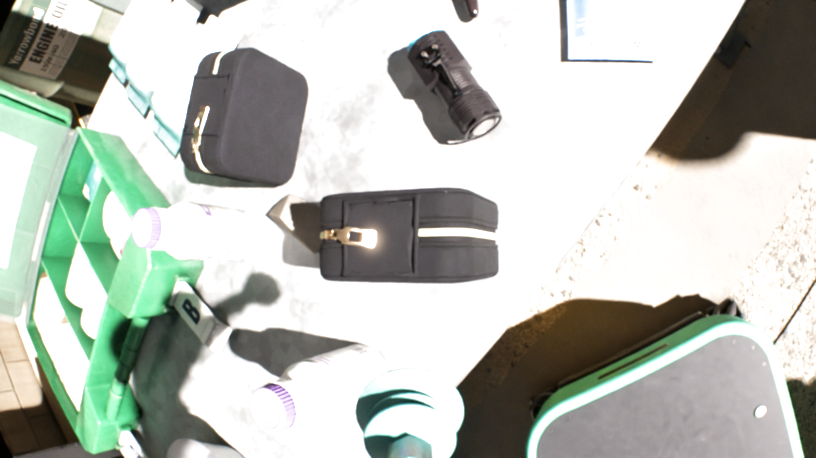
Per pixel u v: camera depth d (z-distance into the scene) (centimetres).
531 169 34.7
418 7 38.5
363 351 36.6
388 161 38.7
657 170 98.8
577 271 104.1
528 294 34.4
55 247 51.5
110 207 45.1
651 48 31.2
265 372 42.2
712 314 87.2
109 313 41.9
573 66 33.9
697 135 95.7
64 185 48.4
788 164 87.4
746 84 91.4
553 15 34.5
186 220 34.4
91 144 44.7
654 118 31.7
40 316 49.7
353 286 39.3
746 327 68.3
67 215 46.5
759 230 89.9
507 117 35.5
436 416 12.7
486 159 35.9
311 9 42.4
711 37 30.2
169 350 47.1
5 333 195.6
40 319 49.7
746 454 65.7
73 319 46.5
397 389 13.6
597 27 32.3
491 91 36.0
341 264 28.5
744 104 91.6
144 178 47.8
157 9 47.7
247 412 42.9
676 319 95.9
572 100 33.9
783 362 85.6
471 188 36.2
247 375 42.9
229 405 43.7
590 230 103.6
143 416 49.1
